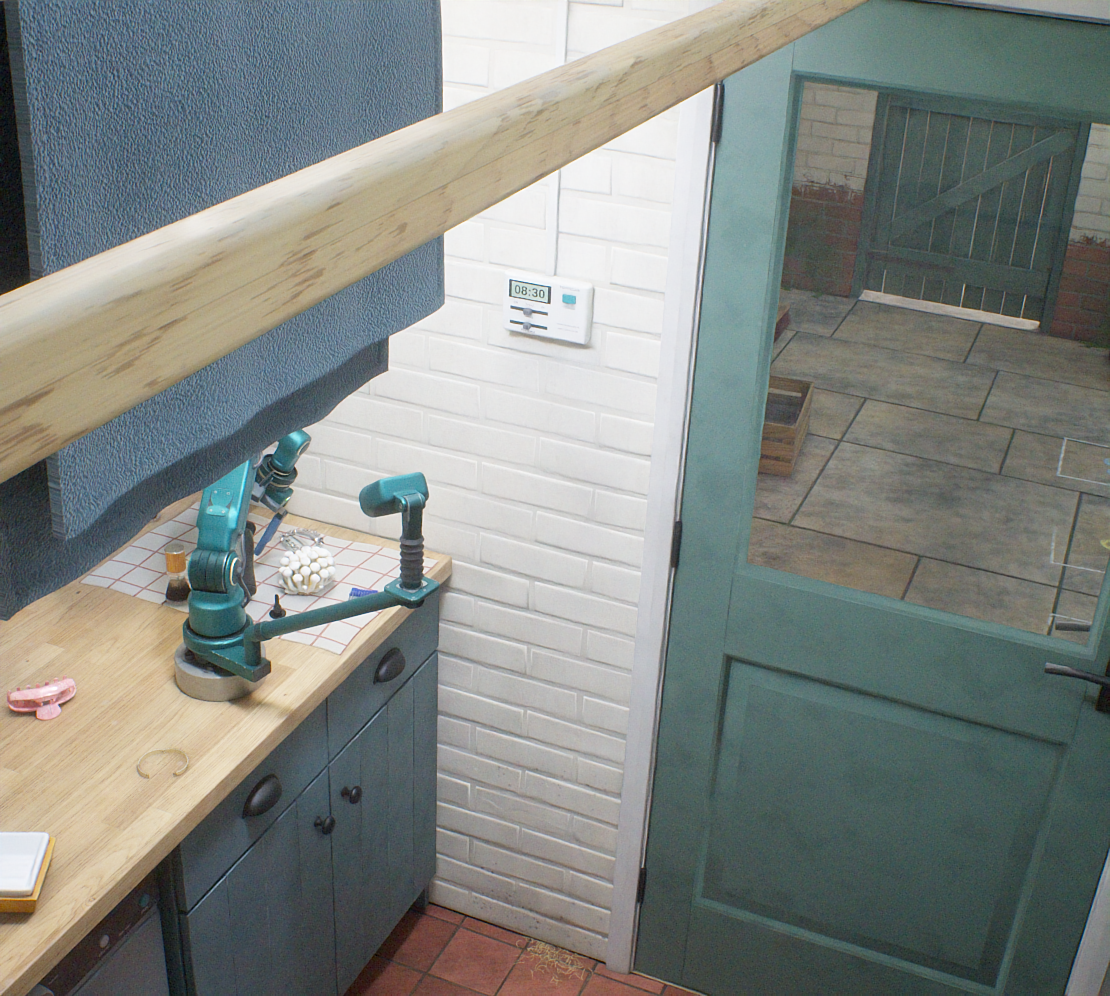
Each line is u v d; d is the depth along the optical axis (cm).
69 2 62.6
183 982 227.8
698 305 237.4
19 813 206.8
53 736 223.1
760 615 257.5
